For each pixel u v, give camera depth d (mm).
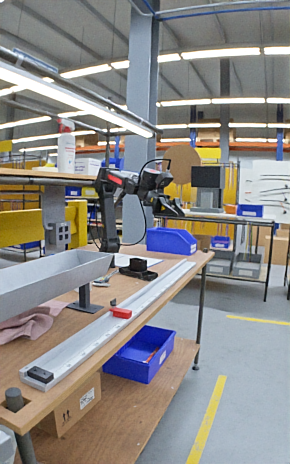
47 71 812
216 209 3473
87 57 9502
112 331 685
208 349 2104
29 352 579
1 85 11705
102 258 800
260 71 9998
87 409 1138
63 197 1503
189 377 1747
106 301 913
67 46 8556
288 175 4745
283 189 4818
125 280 1143
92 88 12908
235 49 3775
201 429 1283
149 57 2783
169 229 1803
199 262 1480
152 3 2915
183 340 1846
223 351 2070
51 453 883
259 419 1330
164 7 6388
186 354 1670
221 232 5073
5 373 493
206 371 1813
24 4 5925
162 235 1688
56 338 653
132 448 947
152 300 906
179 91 13163
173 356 1646
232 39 7828
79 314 801
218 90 12649
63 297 925
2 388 447
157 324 2535
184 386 1652
